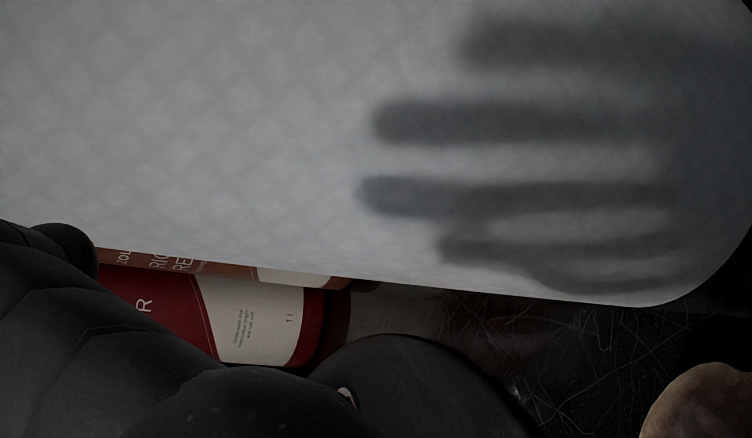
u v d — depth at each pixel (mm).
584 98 195
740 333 235
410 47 174
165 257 445
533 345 330
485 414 341
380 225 194
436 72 177
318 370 515
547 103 191
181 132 162
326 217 188
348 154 177
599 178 205
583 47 194
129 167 163
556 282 235
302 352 534
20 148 153
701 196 222
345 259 206
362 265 211
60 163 158
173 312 487
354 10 167
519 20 186
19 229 57
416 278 225
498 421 332
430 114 180
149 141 161
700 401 198
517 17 186
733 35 227
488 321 362
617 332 286
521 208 202
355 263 209
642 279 241
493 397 340
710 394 198
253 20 158
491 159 191
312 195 182
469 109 183
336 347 511
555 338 318
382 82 173
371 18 169
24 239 56
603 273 233
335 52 167
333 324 521
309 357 539
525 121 190
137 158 162
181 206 176
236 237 189
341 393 473
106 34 147
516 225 206
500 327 353
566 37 192
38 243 57
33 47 142
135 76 152
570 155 198
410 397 408
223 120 163
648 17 208
